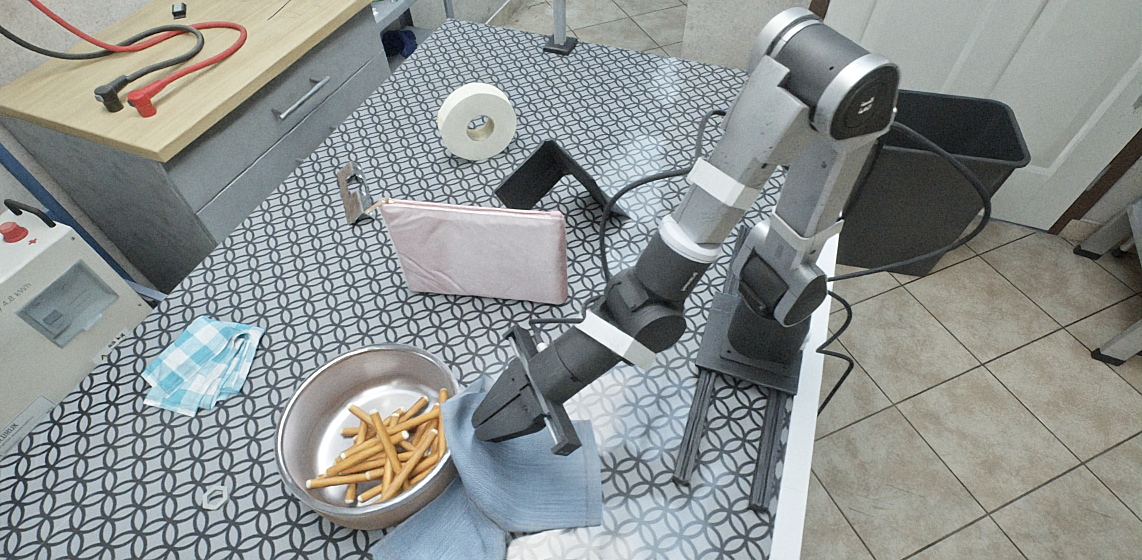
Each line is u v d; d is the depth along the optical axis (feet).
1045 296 6.012
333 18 4.201
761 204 3.159
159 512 2.176
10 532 2.138
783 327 2.248
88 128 3.403
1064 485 4.798
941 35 5.517
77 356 3.813
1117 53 5.111
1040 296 6.013
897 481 4.840
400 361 2.351
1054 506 4.695
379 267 2.916
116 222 4.303
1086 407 5.231
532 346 2.062
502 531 2.040
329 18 4.184
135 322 4.127
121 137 3.345
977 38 5.411
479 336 2.648
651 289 1.702
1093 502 4.710
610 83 3.906
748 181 1.485
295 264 2.936
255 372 2.547
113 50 3.835
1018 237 6.531
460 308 2.749
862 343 5.688
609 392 2.461
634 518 2.137
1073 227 6.396
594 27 9.586
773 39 1.409
